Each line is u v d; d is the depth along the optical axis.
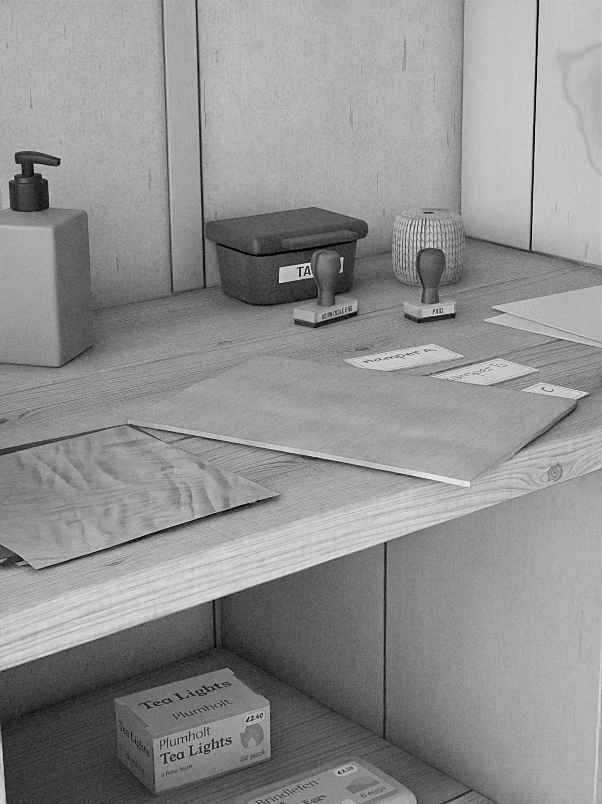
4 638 1.000
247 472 1.220
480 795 1.569
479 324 1.598
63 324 1.471
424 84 1.879
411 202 1.909
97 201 1.644
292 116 1.772
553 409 1.330
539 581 1.454
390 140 1.867
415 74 1.867
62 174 1.612
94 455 1.242
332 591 1.693
